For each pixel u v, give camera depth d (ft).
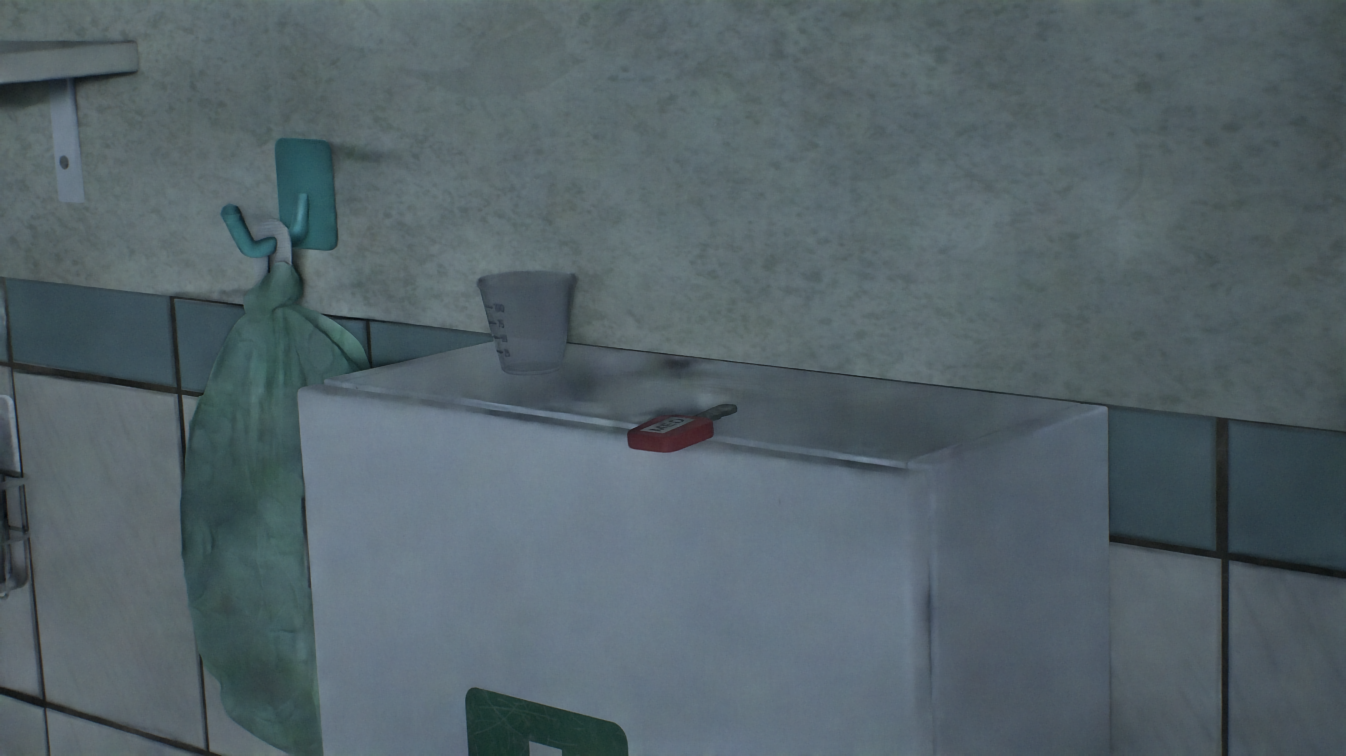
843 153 3.242
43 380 4.581
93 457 4.517
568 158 3.579
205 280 4.206
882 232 3.222
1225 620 2.982
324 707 3.473
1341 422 2.832
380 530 3.323
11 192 4.550
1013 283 3.099
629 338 3.560
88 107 4.345
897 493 2.720
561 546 3.093
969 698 2.848
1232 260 2.888
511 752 3.222
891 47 3.161
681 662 2.987
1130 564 3.056
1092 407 3.018
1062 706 3.008
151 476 4.406
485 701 3.239
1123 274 2.990
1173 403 2.975
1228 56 2.845
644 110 3.465
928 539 2.768
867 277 3.251
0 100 4.522
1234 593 2.961
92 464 4.523
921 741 2.780
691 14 3.377
